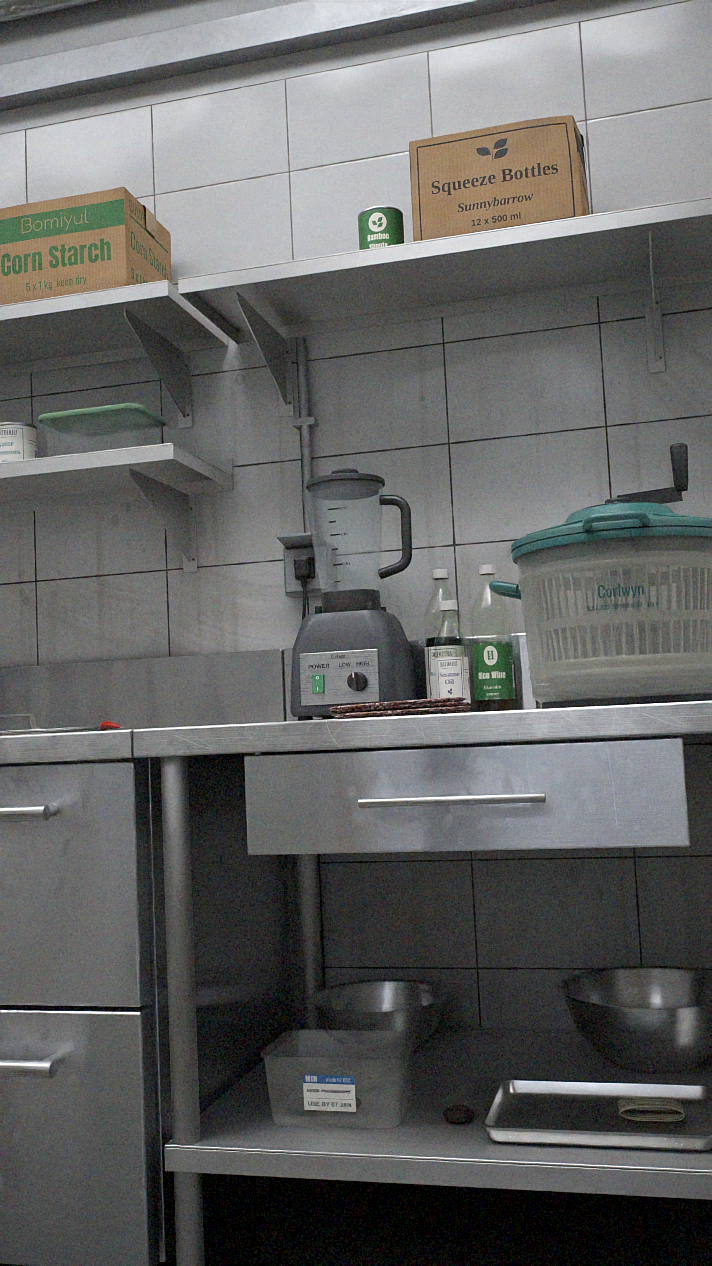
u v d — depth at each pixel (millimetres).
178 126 2437
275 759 1562
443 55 2300
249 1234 1982
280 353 2305
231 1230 2001
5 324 2258
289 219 2358
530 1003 2129
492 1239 1918
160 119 2448
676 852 2083
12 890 1647
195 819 1805
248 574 2327
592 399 2178
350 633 1986
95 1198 1583
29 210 2208
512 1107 1658
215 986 1838
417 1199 2095
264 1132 1613
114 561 2404
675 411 2138
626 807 1443
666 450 2137
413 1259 1860
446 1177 1484
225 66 2417
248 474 2342
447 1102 1704
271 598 2311
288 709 2261
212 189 2406
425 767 1510
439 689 2001
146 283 2093
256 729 1559
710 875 2066
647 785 1438
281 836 1552
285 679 2267
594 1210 2013
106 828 1617
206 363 2382
